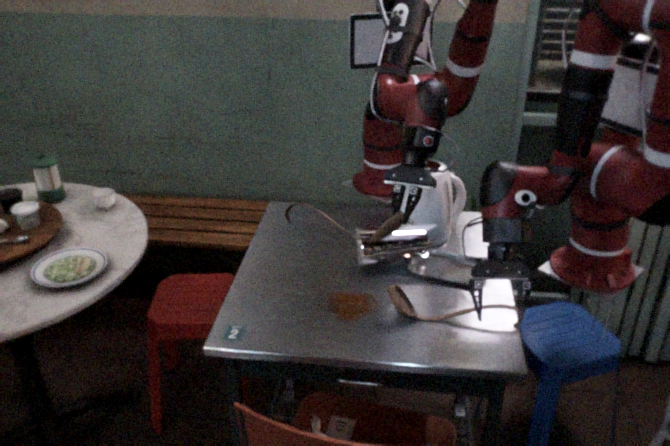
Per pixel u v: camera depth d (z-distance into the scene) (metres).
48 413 2.129
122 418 2.274
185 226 2.544
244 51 2.428
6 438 2.093
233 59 2.449
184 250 2.912
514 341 1.474
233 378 1.544
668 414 1.659
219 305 2.097
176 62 2.483
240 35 2.400
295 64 2.428
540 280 2.834
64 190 2.102
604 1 1.222
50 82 2.591
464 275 1.704
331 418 1.674
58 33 2.486
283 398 2.347
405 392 2.375
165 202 2.721
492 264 1.397
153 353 2.083
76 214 2.008
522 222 1.366
